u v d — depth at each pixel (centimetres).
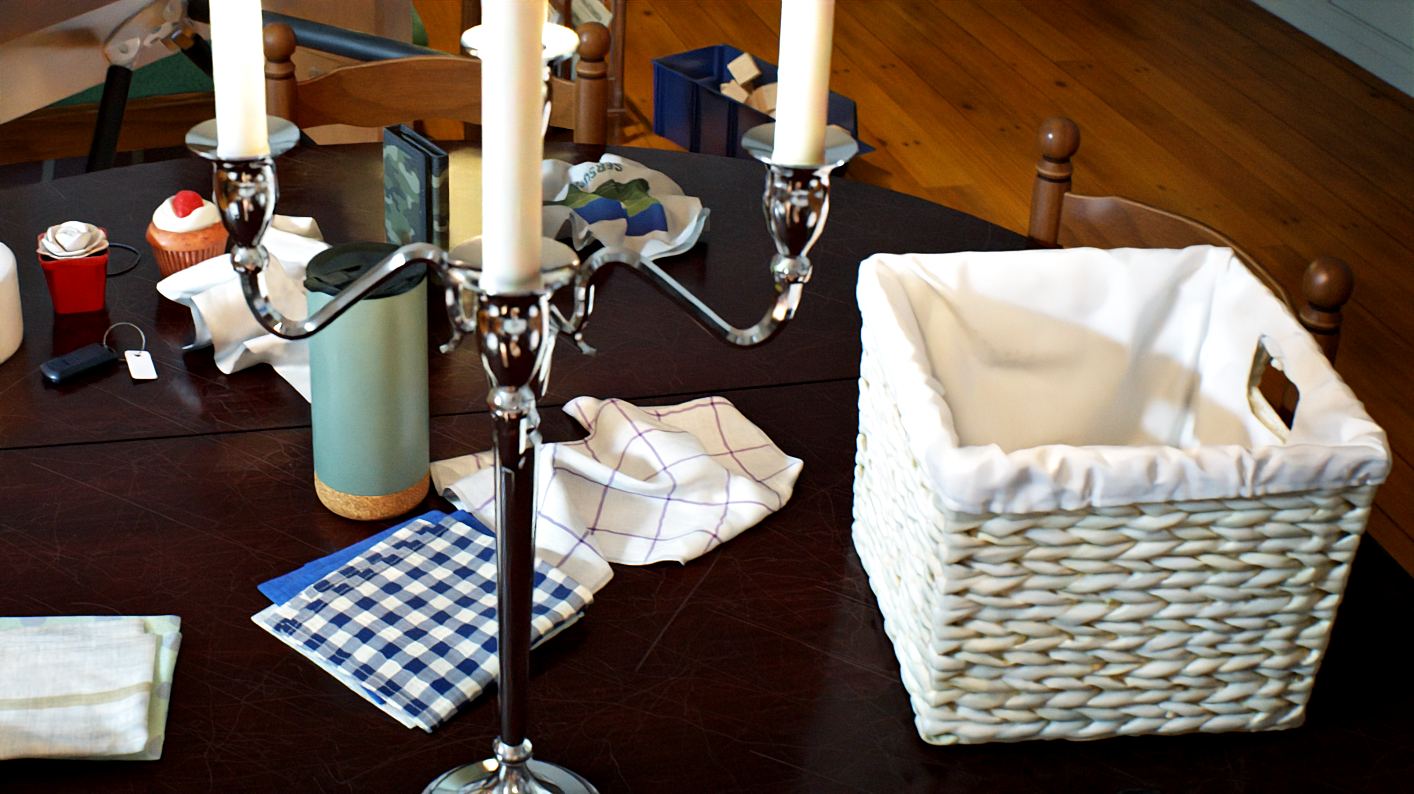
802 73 77.7
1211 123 396.3
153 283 161.8
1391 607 112.6
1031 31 455.8
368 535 125.4
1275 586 97.3
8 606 118.2
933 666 100.1
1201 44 445.7
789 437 135.7
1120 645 98.6
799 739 104.6
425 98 199.5
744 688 109.1
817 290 157.8
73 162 386.1
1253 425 107.3
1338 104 406.3
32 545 124.7
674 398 141.5
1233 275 112.6
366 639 112.7
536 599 115.5
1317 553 96.0
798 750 103.7
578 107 193.8
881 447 113.0
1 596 119.3
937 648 99.6
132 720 105.1
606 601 117.7
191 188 181.1
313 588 117.9
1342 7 434.2
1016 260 115.7
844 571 119.8
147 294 159.9
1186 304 115.4
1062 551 95.9
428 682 108.9
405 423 124.2
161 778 102.9
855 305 155.0
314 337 122.9
